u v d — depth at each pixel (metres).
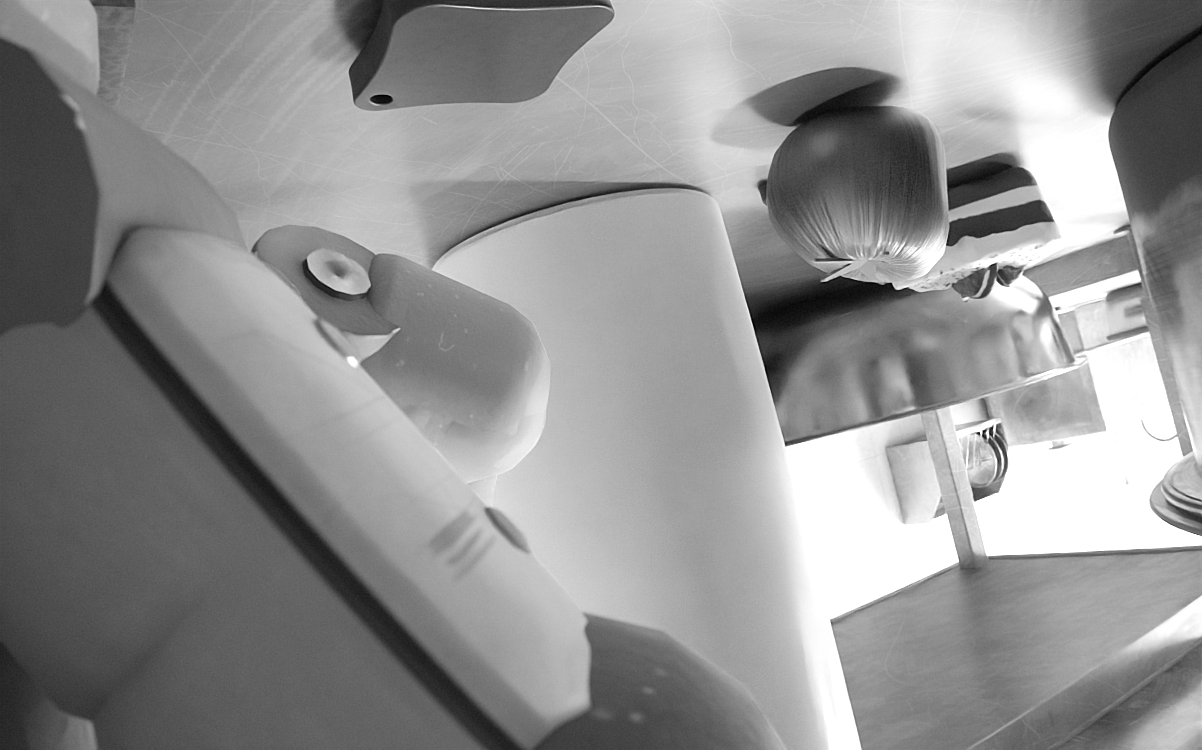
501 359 0.067
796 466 4.103
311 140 0.195
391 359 0.064
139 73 0.145
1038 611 0.856
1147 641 0.693
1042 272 1.088
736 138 0.274
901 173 0.245
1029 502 4.749
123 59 0.098
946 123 0.313
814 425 0.693
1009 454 4.314
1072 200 0.582
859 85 0.250
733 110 0.248
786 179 0.262
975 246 0.408
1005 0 0.209
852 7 0.195
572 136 0.237
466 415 0.066
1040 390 4.332
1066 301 1.459
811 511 4.093
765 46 0.207
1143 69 0.298
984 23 0.222
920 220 0.249
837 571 4.098
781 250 0.499
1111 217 0.743
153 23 0.132
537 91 0.176
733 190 0.338
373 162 0.218
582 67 0.195
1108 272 1.009
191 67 0.149
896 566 4.256
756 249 0.476
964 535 1.115
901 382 0.673
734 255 0.478
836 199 0.252
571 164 0.260
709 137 0.267
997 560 1.119
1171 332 0.313
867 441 4.314
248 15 0.138
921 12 0.206
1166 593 0.783
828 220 0.256
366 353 0.062
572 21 0.150
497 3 0.139
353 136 0.199
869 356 0.681
